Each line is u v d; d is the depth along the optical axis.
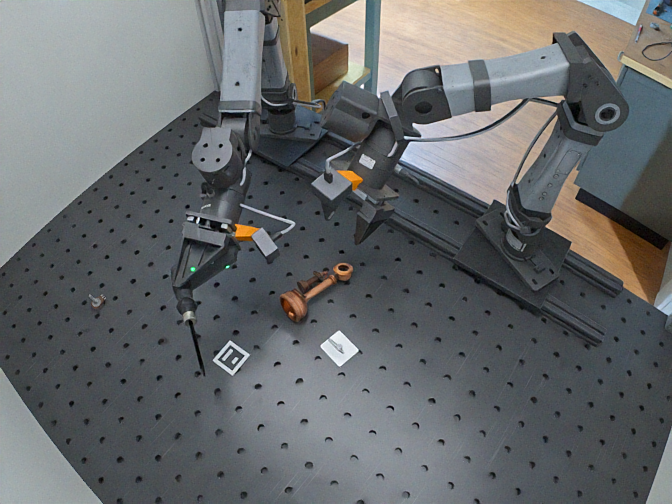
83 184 1.020
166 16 0.956
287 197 0.992
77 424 0.715
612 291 0.821
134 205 0.996
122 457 0.685
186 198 1.001
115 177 1.052
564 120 0.583
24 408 0.707
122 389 0.754
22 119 0.791
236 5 0.661
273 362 0.781
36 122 0.824
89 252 0.926
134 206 0.995
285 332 0.813
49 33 0.738
